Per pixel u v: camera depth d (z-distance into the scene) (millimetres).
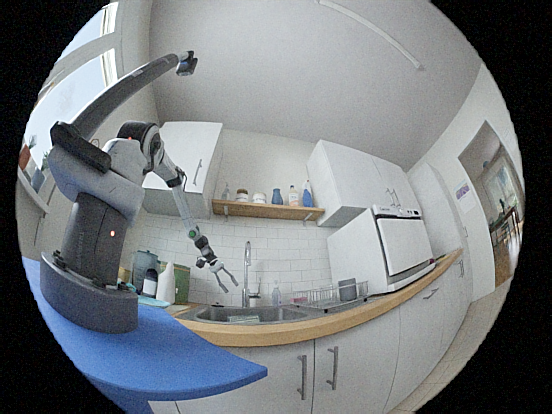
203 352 103
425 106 1047
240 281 875
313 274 986
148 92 964
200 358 87
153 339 94
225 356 102
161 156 296
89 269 78
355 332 327
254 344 269
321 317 403
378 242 618
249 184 1266
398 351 272
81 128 83
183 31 610
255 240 1033
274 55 934
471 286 494
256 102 1334
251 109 1398
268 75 1099
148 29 441
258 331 301
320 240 1132
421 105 1061
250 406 156
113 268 117
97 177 108
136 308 117
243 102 1325
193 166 830
